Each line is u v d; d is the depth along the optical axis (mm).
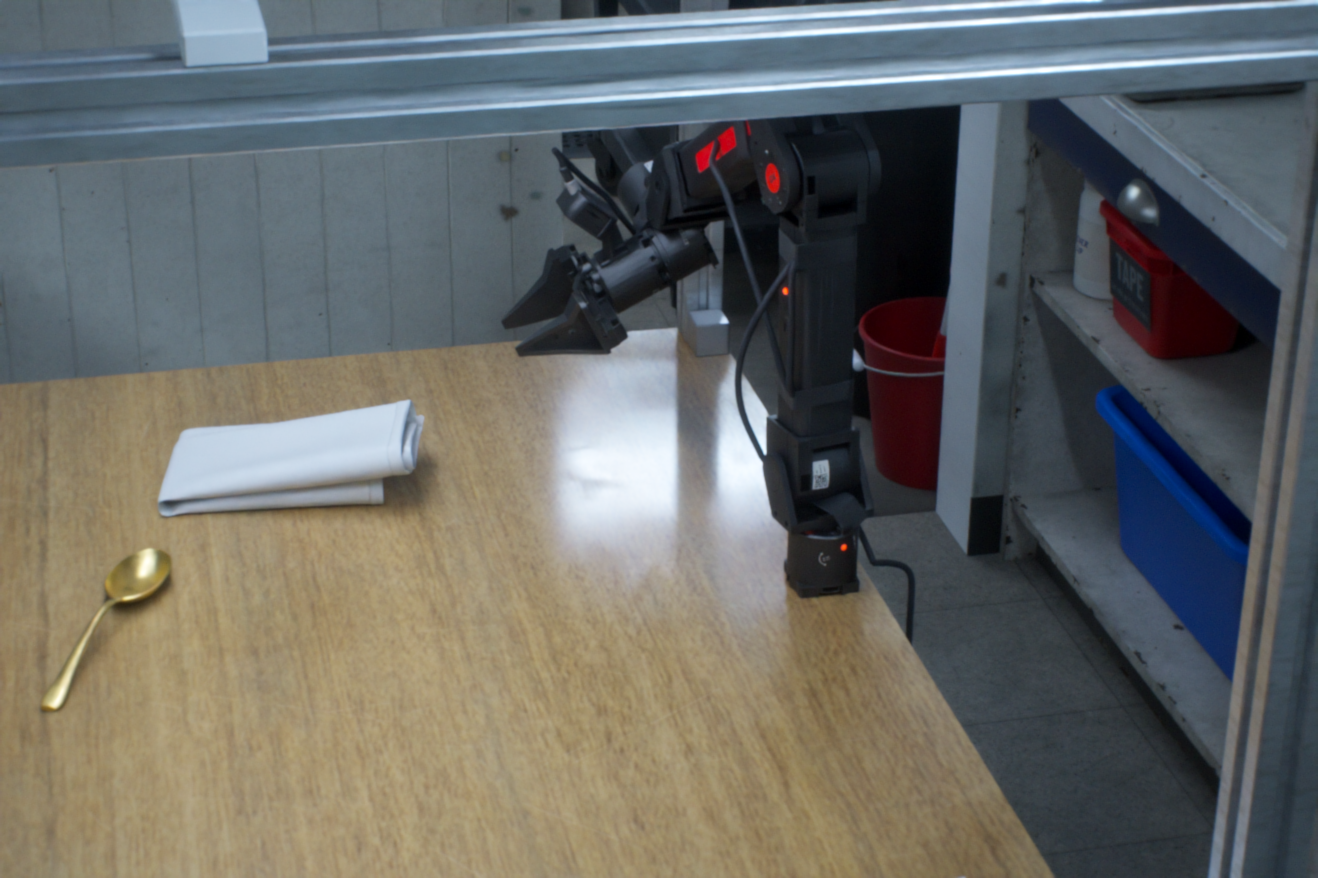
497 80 1123
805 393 2135
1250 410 3248
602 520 2324
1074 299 3570
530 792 1929
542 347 2345
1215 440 3169
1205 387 3309
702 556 2264
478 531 2304
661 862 1849
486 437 2477
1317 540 1341
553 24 1152
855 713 2032
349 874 1834
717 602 2191
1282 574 1336
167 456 2435
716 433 2488
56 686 2042
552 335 2340
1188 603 3423
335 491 2328
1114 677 3561
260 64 1098
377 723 2014
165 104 1104
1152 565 3534
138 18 3237
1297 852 1420
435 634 2139
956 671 3573
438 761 1966
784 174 2053
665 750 1982
